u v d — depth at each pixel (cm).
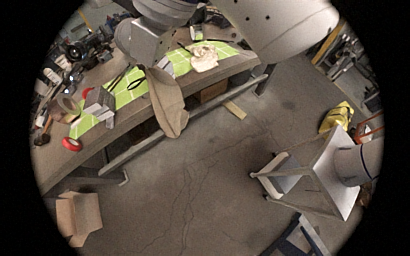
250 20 7.4
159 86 29.1
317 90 158.7
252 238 76.3
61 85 48.2
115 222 79.1
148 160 108.5
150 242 74.1
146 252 69.4
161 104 34.0
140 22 12.1
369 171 19.0
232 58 50.8
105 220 78.6
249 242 74.8
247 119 129.3
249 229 80.2
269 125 125.8
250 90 150.5
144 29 12.5
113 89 42.7
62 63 53.3
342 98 154.8
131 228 78.4
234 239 76.8
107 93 34.3
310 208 41.1
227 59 50.2
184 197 93.8
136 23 11.7
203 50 47.6
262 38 8.2
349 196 26.1
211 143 116.7
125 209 85.9
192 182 99.9
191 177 101.9
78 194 67.0
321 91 158.4
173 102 35.8
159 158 109.6
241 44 56.4
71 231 54.6
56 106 25.5
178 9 10.2
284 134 120.4
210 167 106.0
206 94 105.1
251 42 9.8
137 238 74.7
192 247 74.0
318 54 178.7
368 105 145.6
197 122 127.7
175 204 90.8
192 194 95.1
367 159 20.1
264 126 125.2
